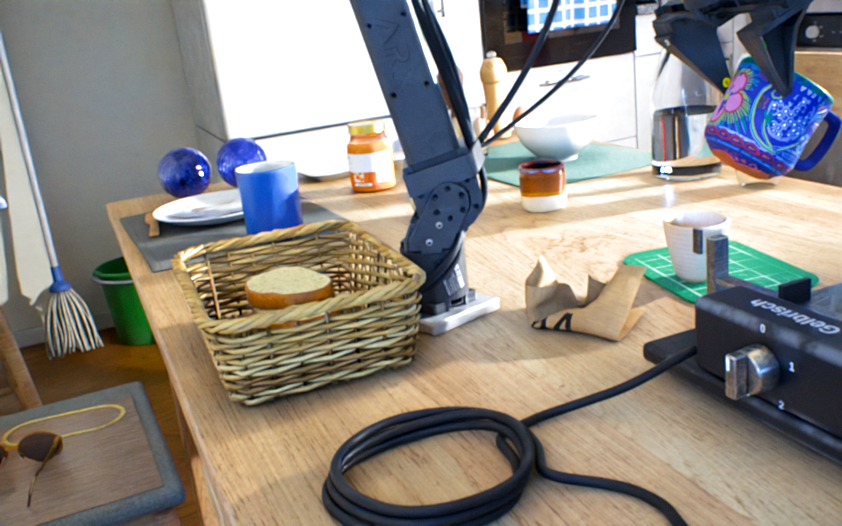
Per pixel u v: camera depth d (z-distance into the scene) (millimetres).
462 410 608
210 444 639
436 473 567
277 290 785
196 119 3083
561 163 1168
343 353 696
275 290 785
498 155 1570
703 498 508
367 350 705
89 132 3069
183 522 1937
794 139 773
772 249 917
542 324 771
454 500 496
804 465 529
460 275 812
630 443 576
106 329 3230
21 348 3135
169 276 1069
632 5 3094
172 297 987
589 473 547
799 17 716
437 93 757
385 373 725
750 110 773
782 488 509
